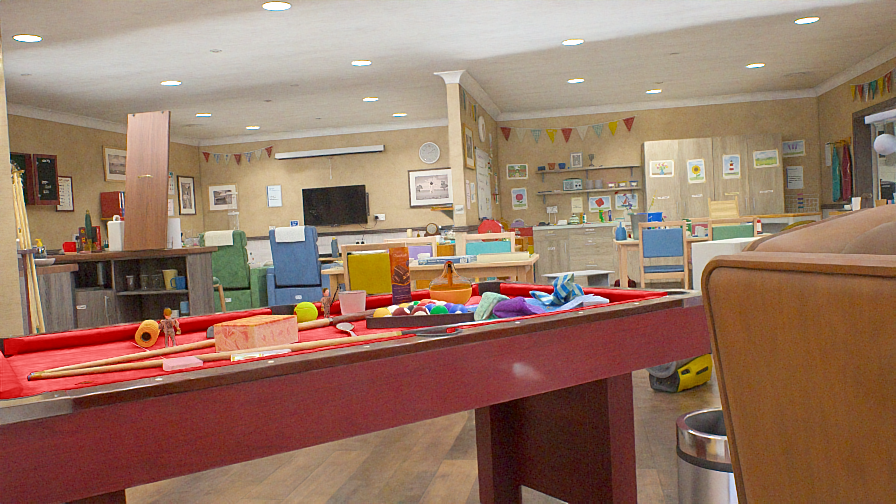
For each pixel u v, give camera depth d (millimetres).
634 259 9654
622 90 9015
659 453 3158
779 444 454
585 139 10258
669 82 8622
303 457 3394
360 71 7052
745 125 9864
